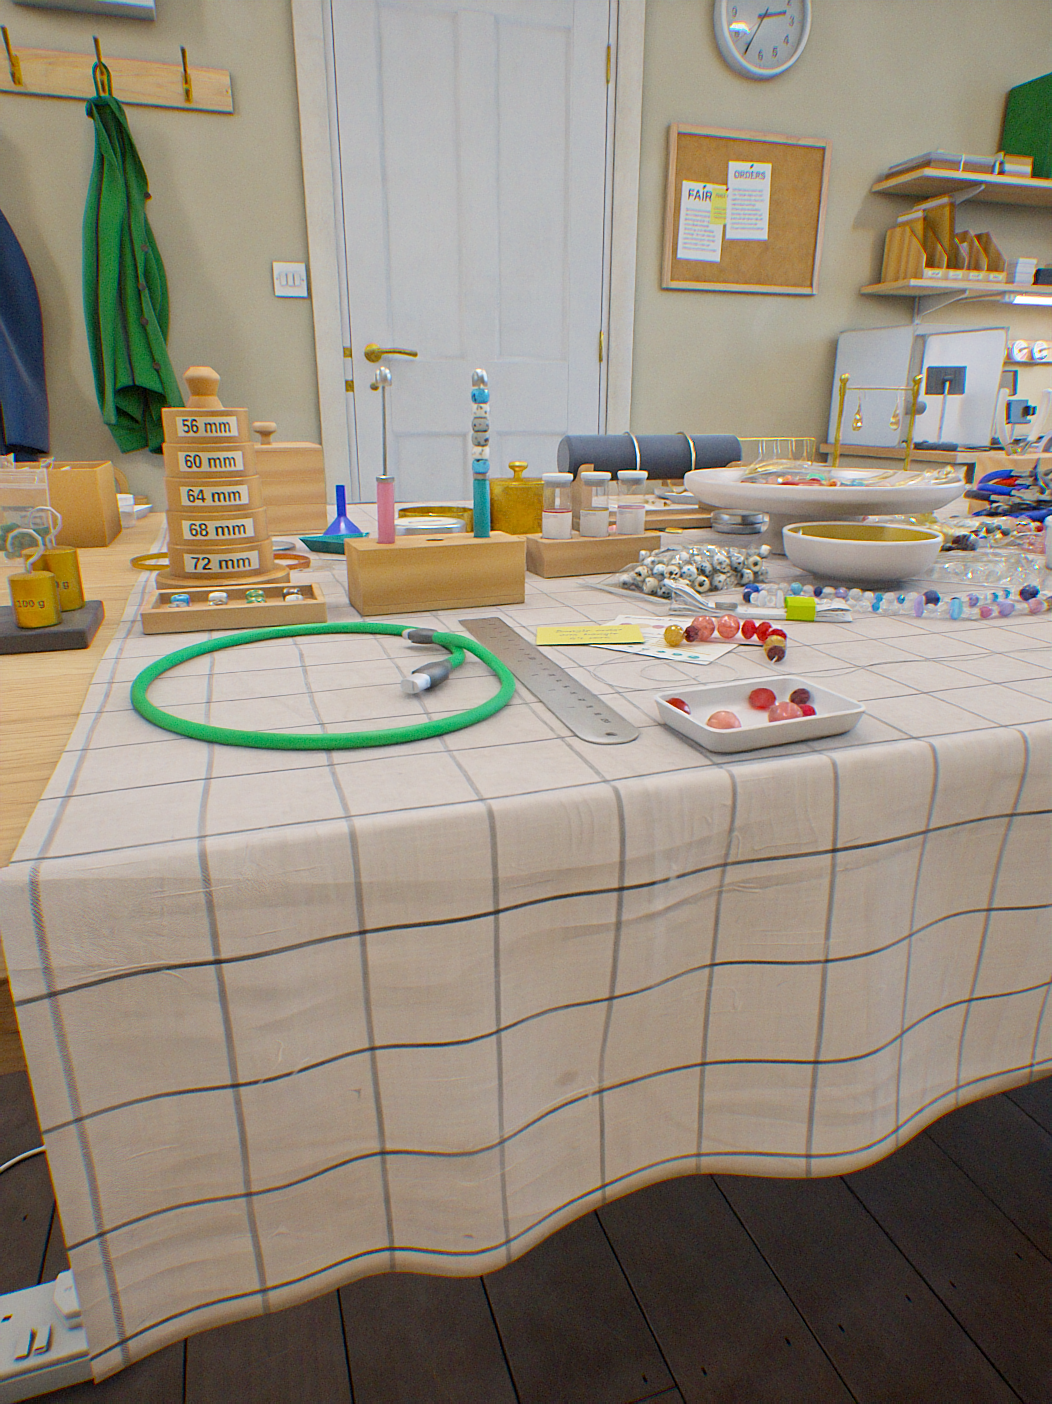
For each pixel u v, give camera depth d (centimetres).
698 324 280.1
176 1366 84.7
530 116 247.6
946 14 275.2
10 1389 80.9
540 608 57.8
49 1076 26.4
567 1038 33.1
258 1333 87.6
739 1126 37.3
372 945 28.9
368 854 27.8
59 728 36.7
